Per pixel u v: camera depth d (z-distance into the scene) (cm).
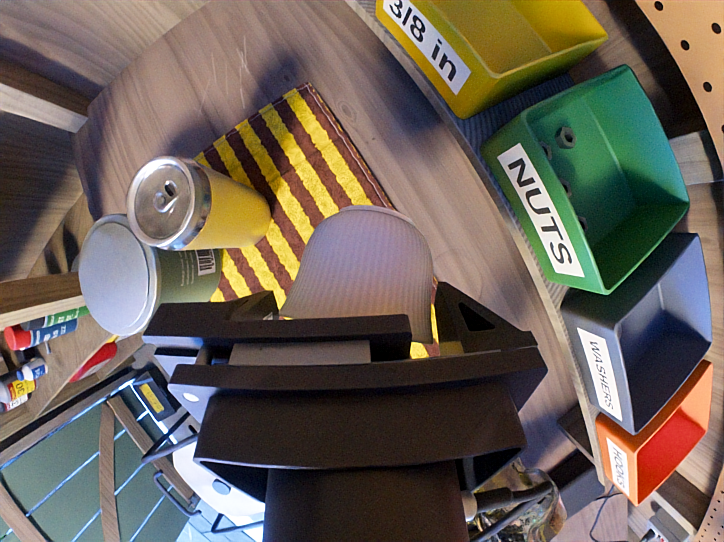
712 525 10.4
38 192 36.5
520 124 12.7
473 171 31.7
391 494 5.3
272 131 30.7
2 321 15.5
